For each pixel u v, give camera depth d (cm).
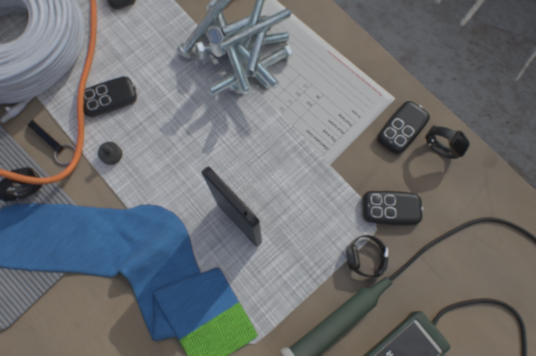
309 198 55.9
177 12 63.1
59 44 55.9
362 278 53.4
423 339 48.8
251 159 57.3
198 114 59.0
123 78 59.0
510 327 51.9
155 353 51.3
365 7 158.5
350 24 62.6
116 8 62.6
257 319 52.1
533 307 52.5
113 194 56.3
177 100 59.5
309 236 54.6
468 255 54.1
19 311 52.2
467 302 52.2
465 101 148.8
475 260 53.9
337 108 59.2
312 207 55.5
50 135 57.6
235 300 52.4
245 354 51.2
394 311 52.4
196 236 54.6
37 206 55.2
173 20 62.7
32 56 54.9
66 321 52.3
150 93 59.8
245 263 53.7
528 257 54.0
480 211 55.5
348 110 59.2
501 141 145.0
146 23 62.6
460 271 53.6
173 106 59.3
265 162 57.1
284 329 51.9
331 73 60.6
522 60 152.7
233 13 63.2
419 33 155.7
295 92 59.9
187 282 52.0
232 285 53.1
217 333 51.3
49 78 56.9
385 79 60.3
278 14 59.2
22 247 53.9
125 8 63.2
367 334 51.7
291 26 62.6
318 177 56.6
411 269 53.7
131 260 52.2
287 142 57.9
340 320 49.7
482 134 145.7
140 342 51.6
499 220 54.8
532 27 156.1
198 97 59.6
